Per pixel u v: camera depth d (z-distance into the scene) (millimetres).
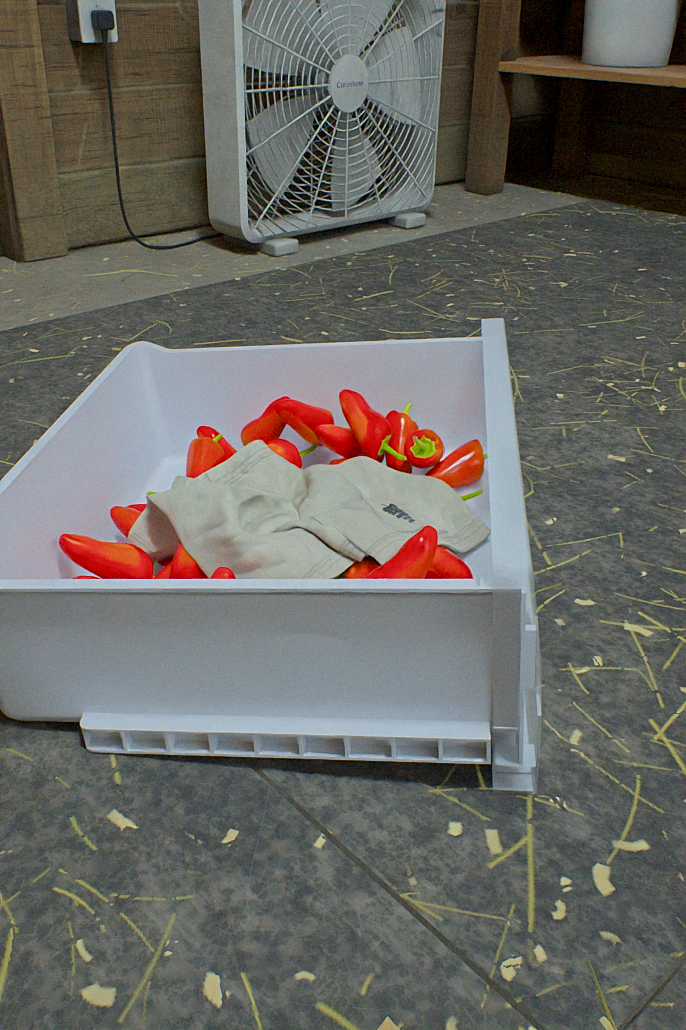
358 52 1761
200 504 732
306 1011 482
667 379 1253
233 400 975
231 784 616
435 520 806
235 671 605
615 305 1538
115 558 747
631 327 1440
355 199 1944
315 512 791
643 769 631
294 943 515
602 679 712
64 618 601
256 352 946
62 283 1619
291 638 585
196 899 539
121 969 501
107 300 1536
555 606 795
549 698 693
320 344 940
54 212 1728
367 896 542
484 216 2113
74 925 524
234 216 1742
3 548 678
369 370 939
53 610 599
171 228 1929
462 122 2379
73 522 791
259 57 1687
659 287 1632
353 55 1758
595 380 1247
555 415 1144
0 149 1639
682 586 823
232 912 532
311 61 1749
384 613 566
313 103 1777
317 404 964
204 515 725
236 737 631
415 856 567
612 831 585
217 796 607
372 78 1859
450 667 580
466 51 2296
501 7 2116
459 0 2225
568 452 1055
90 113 1724
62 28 1633
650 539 892
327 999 487
